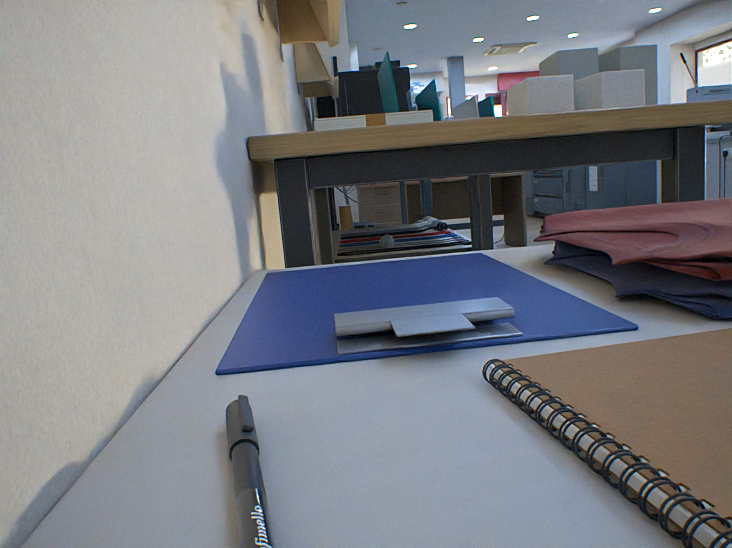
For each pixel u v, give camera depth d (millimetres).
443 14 9719
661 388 223
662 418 198
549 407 216
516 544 151
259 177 793
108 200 268
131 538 168
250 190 702
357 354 314
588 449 180
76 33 248
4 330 177
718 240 391
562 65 841
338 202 7075
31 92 206
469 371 282
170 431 241
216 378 303
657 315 349
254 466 187
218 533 167
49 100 219
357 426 231
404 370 291
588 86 758
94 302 243
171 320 346
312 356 317
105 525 175
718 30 10094
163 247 344
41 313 200
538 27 11236
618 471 174
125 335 273
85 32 257
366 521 167
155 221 333
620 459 174
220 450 220
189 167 421
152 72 352
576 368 252
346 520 168
